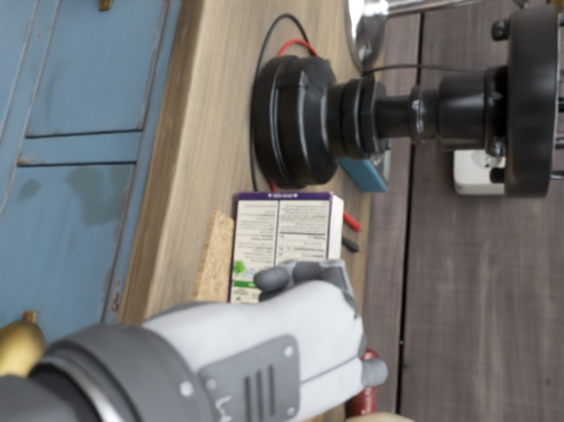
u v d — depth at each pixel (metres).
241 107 0.349
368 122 0.345
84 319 0.301
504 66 0.319
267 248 0.318
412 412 0.634
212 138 0.314
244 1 0.350
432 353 0.643
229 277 0.329
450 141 0.333
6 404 0.112
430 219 0.691
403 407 0.640
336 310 0.182
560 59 0.678
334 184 0.553
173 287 0.279
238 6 0.343
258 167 0.375
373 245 0.715
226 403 0.154
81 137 0.347
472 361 0.621
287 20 0.422
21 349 0.296
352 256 0.629
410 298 0.673
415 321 0.662
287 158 0.359
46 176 0.351
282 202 0.319
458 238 0.668
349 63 0.598
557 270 0.610
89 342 0.135
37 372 0.148
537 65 0.269
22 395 0.116
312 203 0.310
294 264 0.236
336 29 0.551
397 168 0.732
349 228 0.614
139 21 0.355
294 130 0.345
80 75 0.366
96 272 0.307
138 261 0.273
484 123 0.315
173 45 0.308
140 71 0.340
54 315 0.312
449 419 0.615
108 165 0.329
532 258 0.625
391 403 0.648
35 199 0.349
